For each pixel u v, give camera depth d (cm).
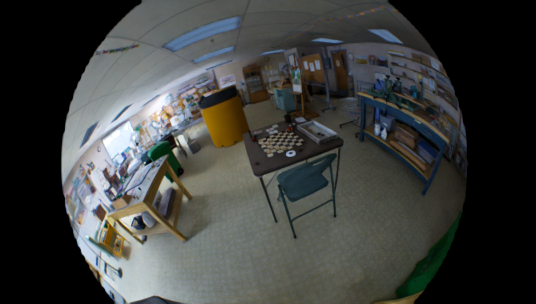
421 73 86.2
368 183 141.4
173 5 26.6
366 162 169.4
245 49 327.8
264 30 184.1
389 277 47.9
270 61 558.7
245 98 639.7
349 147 206.8
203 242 134.1
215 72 531.0
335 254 94.2
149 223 122.9
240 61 529.8
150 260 109.1
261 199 170.6
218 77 548.9
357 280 64.9
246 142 138.4
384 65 209.1
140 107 423.5
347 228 110.0
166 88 420.2
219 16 86.8
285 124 152.1
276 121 367.0
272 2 73.4
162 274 94.3
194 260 114.8
